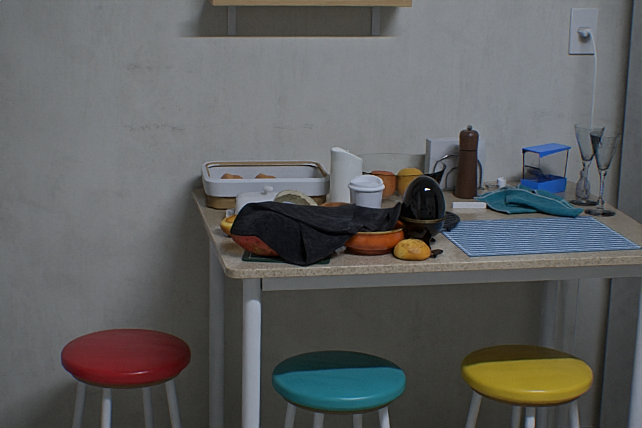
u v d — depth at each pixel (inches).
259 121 133.87
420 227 113.93
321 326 140.53
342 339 141.35
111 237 133.88
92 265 134.21
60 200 131.98
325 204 122.21
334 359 122.18
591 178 142.30
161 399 139.12
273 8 131.36
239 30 131.25
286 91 133.65
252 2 126.07
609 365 143.50
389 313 141.65
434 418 145.71
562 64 138.53
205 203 127.99
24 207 131.46
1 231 131.60
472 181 131.76
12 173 130.41
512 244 116.61
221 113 132.93
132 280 135.39
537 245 116.49
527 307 144.57
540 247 115.91
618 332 141.01
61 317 134.91
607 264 113.94
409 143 137.45
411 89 136.08
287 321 139.67
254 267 108.46
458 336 143.84
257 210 110.91
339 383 116.69
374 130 136.39
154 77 130.78
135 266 135.09
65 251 133.33
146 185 133.27
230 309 138.15
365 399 115.10
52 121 129.92
